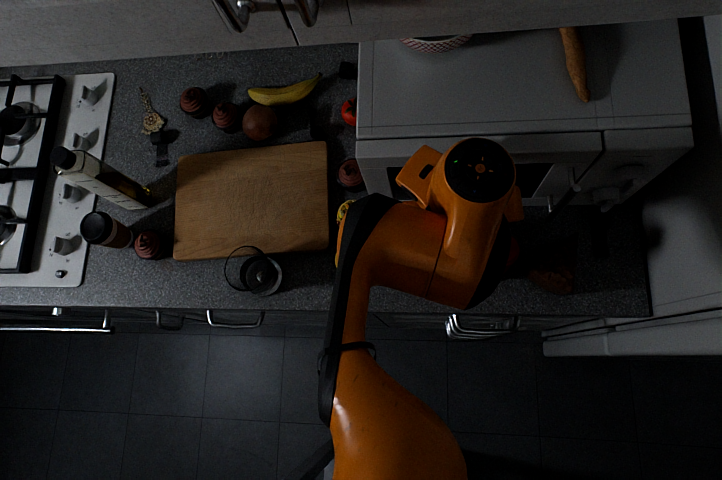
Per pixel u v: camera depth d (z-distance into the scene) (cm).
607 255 88.1
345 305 47.0
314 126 104.2
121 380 192.2
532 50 71.4
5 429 194.8
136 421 187.3
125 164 109.3
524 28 55.2
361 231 51.1
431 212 53.6
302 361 183.0
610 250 88.7
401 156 70.9
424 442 37.8
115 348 195.9
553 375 168.3
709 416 158.4
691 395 160.5
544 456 162.8
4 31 58.2
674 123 65.7
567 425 163.9
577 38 68.3
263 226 98.1
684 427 158.7
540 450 163.4
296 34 57.5
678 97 66.4
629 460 158.8
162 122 109.6
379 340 180.4
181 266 101.2
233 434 180.4
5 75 121.0
